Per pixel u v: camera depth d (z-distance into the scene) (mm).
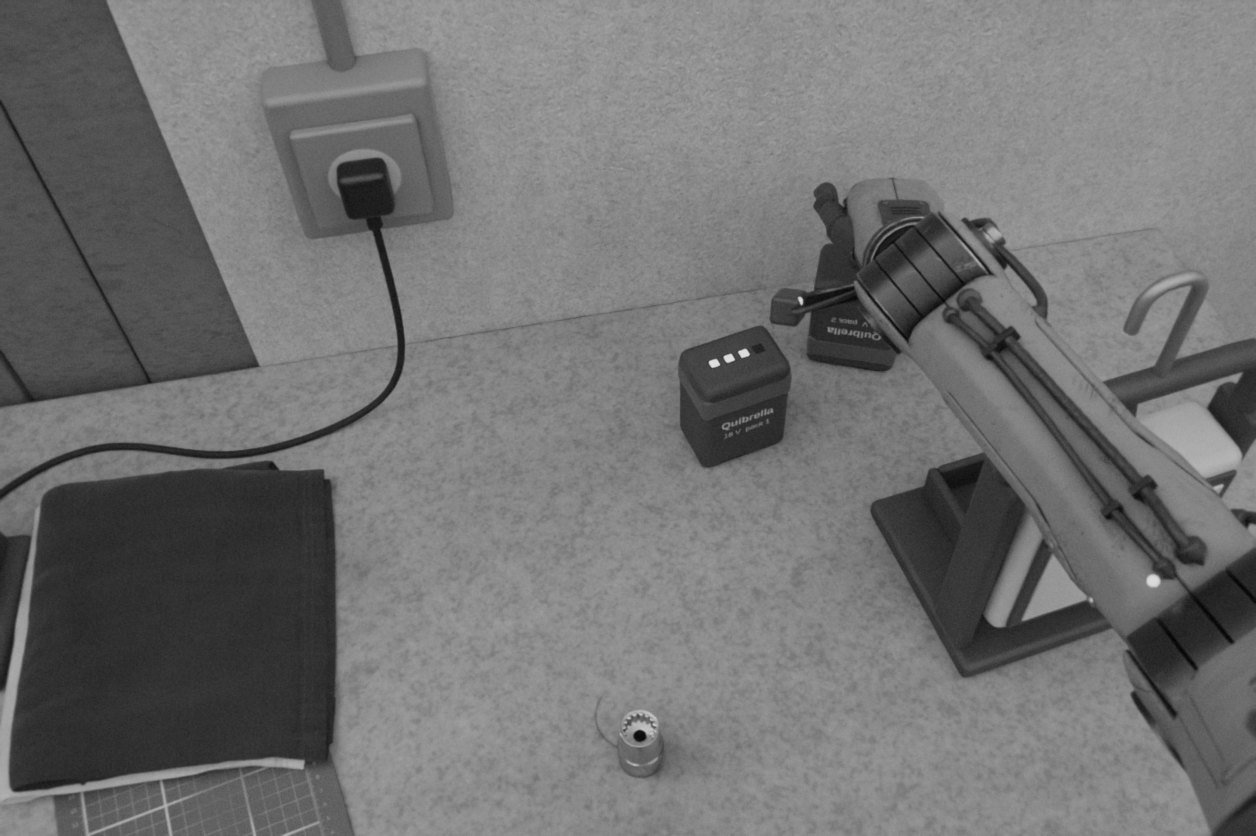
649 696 820
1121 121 989
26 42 765
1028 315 635
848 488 923
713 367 878
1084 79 947
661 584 875
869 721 805
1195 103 989
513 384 997
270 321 983
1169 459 569
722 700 817
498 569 886
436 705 820
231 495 896
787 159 953
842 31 869
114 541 883
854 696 816
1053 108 964
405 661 841
